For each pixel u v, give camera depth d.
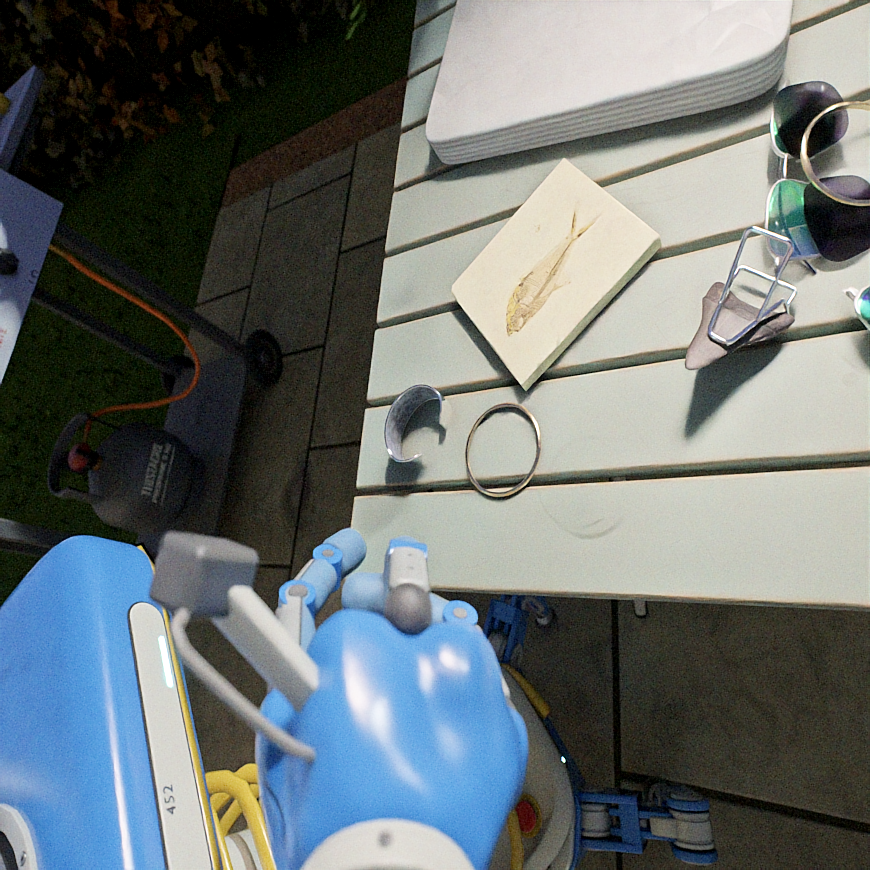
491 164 0.548
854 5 0.406
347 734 0.153
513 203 0.516
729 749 0.876
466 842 0.150
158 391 2.151
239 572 0.156
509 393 0.455
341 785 0.148
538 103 0.491
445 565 0.437
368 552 0.481
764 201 0.391
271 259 2.010
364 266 1.717
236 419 1.629
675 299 0.404
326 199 1.942
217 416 1.683
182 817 0.281
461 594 1.205
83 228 3.164
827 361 0.340
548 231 0.469
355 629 0.175
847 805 0.786
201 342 2.091
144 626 0.340
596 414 0.410
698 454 0.363
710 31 0.418
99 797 0.266
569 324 0.431
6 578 2.347
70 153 3.197
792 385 0.346
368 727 0.154
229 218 2.275
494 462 0.443
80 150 3.023
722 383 0.369
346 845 0.136
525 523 0.413
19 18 2.510
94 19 2.293
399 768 0.150
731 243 0.395
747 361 0.365
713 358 0.346
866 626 0.834
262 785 0.175
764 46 0.390
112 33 2.309
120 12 2.337
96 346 2.581
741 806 0.847
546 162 0.511
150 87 2.745
